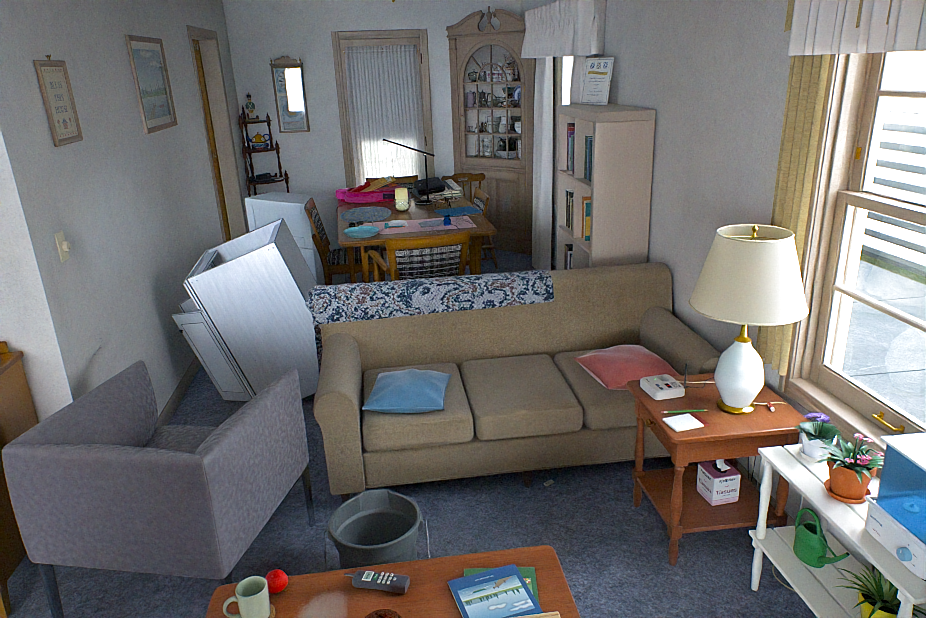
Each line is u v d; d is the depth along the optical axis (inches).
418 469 116.77
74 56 121.25
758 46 107.04
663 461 129.94
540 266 239.13
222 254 165.02
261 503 95.63
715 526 102.12
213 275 142.57
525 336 138.56
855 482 80.04
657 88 145.01
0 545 96.90
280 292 146.13
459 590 76.58
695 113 128.96
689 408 102.18
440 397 114.84
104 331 123.30
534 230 242.40
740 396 98.40
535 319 138.45
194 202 189.49
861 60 89.89
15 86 100.54
